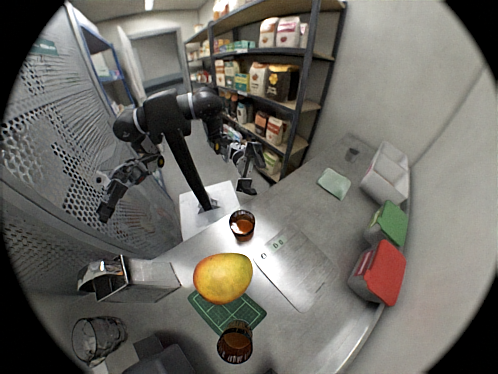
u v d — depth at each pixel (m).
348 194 0.492
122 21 0.764
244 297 0.261
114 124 0.275
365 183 0.479
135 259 0.181
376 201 0.460
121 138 0.316
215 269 0.224
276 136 1.107
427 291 0.108
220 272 0.219
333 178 0.543
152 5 0.782
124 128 0.298
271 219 0.421
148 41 1.756
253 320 0.221
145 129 0.350
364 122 0.756
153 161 0.469
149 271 0.196
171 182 1.631
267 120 1.138
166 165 1.856
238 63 1.048
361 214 0.426
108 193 0.243
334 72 0.734
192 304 0.236
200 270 0.224
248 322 0.218
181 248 0.339
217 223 0.404
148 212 0.628
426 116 0.389
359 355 0.111
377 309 0.175
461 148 0.181
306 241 0.353
